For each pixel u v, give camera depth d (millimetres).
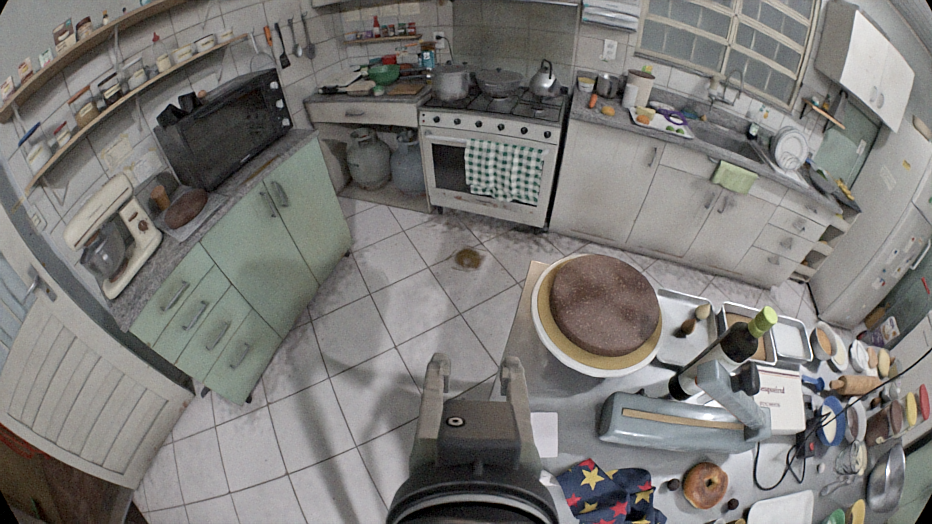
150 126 851
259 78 1016
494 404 127
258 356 1240
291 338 1524
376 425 1228
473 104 1587
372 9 1686
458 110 1513
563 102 1629
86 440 475
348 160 2218
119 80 599
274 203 1195
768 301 1537
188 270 830
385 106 1635
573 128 1425
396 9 1655
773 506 263
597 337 472
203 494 850
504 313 1630
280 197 1221
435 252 1943
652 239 1708
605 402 481
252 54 1261
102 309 740
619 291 525
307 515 906
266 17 1223
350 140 2360
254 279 1166
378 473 1077
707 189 1336
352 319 1616
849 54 478
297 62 1600
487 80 1459
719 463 375
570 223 1862
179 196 991
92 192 634
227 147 992
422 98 1616
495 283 1768
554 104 1599
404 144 2015
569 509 376
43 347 345
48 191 396
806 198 1035
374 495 1007
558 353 497
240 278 1087
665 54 1380
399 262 1893
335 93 1769
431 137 1619
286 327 1418
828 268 1313
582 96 1531
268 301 1270
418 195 2294
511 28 1573
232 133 994
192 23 825
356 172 2247
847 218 1080
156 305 704
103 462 538
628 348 457
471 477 89
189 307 849
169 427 1015
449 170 1818
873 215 820
